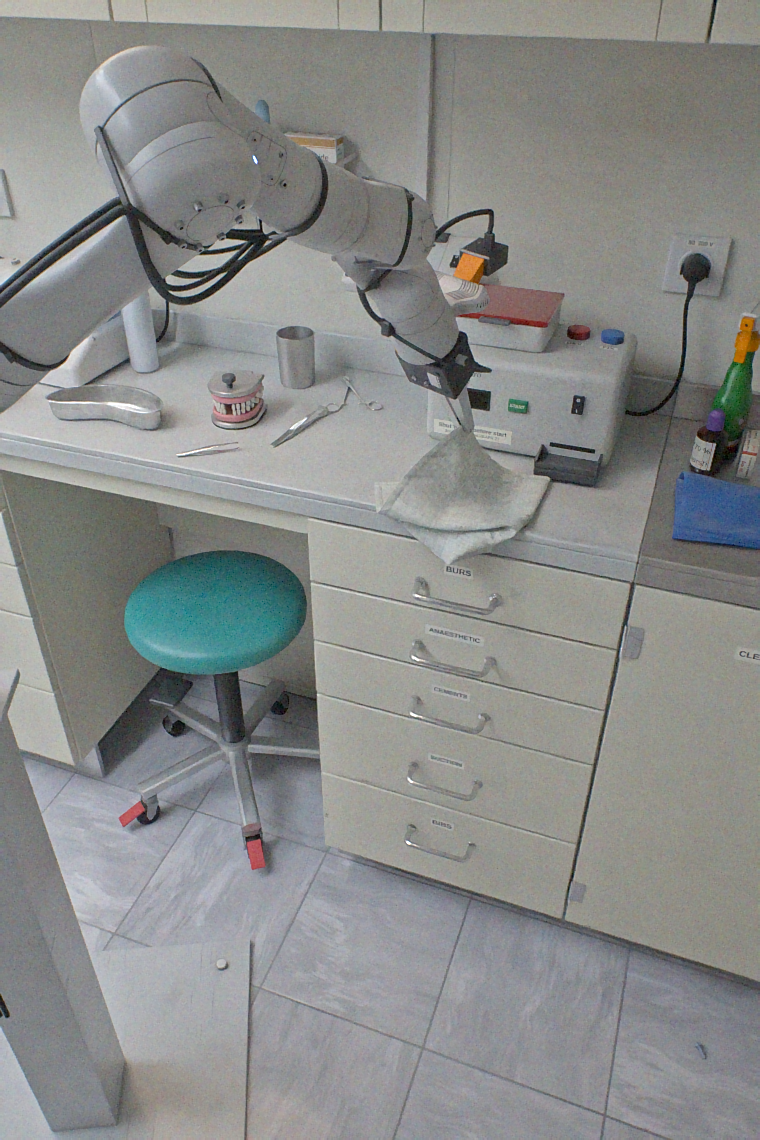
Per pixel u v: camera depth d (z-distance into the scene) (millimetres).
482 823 1507
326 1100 1433
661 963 1622
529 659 1271
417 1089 1446
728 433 1309
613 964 1620
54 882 1141
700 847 1360
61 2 1133
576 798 1395
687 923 1467
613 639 1200
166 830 1858
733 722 1208
